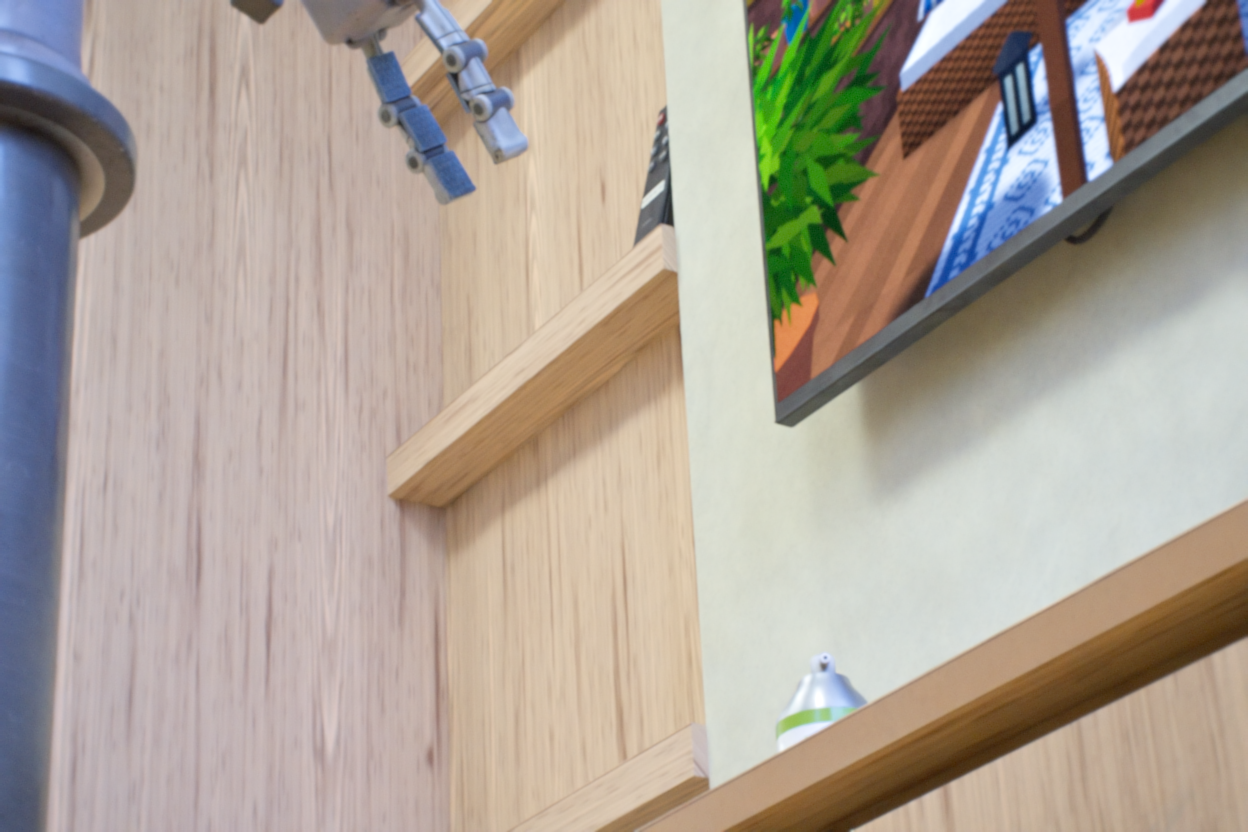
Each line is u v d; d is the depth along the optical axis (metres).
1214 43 1.721
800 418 2.058
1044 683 1.040
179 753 2.501
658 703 2.349
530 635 2.569
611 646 2.436
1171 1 1.766
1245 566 0.948
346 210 2.866
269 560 2.638
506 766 2.556
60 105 1.314
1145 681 1.031
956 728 1.081
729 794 1.184
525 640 2.575
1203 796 0.942
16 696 1.207
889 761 1.112
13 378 1.266
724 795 1.187
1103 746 0.991
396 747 2.630
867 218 2.014
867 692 2.004
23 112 1.316
